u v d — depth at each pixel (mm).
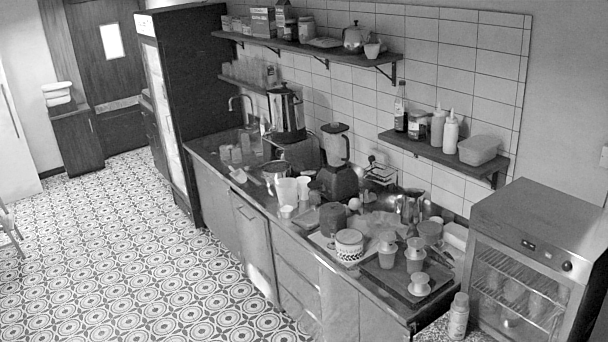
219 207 3248
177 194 4114
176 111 3393
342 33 2191
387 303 1704
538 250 1276
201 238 3808
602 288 1320
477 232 1469
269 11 2655
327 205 2154
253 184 2716
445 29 1790
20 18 4489
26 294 3208
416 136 1922
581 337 1388
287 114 2646
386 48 2070
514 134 1670
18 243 3888
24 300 3142
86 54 5086
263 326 2823
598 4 1254
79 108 4983
